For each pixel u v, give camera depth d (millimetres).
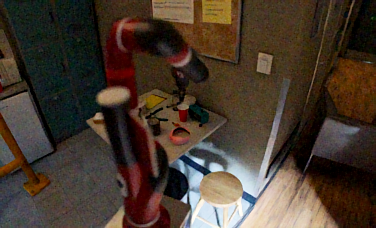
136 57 1971
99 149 2319
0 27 1844
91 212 1607
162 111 1581
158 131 1315
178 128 1339
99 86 2601
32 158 2039
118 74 650
